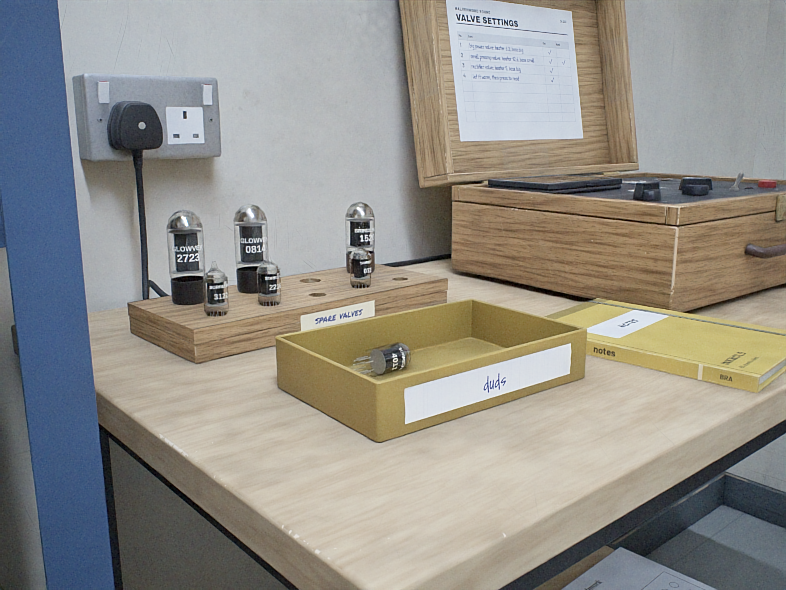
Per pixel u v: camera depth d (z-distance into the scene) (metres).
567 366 0.563
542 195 0.842
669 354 0.595
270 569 0.462
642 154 1.459
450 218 1.146
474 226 0.934
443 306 0.649
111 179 0.804
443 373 0.486
